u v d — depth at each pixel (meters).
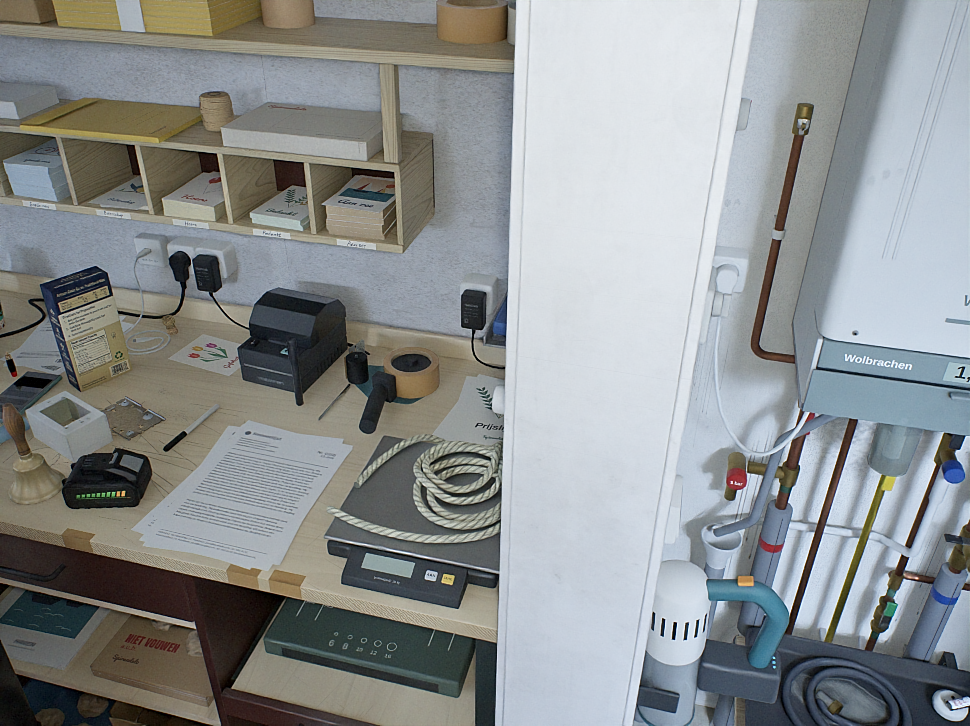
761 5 1.222
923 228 1.065
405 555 1.169
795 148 1.249
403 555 1.169
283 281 1.700
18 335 1.718
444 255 1.573
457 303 1.621
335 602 1.156
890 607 1.623
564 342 0.765
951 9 0.935
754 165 1.343
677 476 1.008
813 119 1.284
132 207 1.488
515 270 0.745
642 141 0.652
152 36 1.263
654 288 0.714
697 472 1.684
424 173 1.437
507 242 1.526
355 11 1.378
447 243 1.559
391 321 1.683
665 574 1.135
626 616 0.928
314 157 1.338
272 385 1.554
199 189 1.502
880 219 1.073
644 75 0.626
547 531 0.892
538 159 0.681
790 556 1.734
